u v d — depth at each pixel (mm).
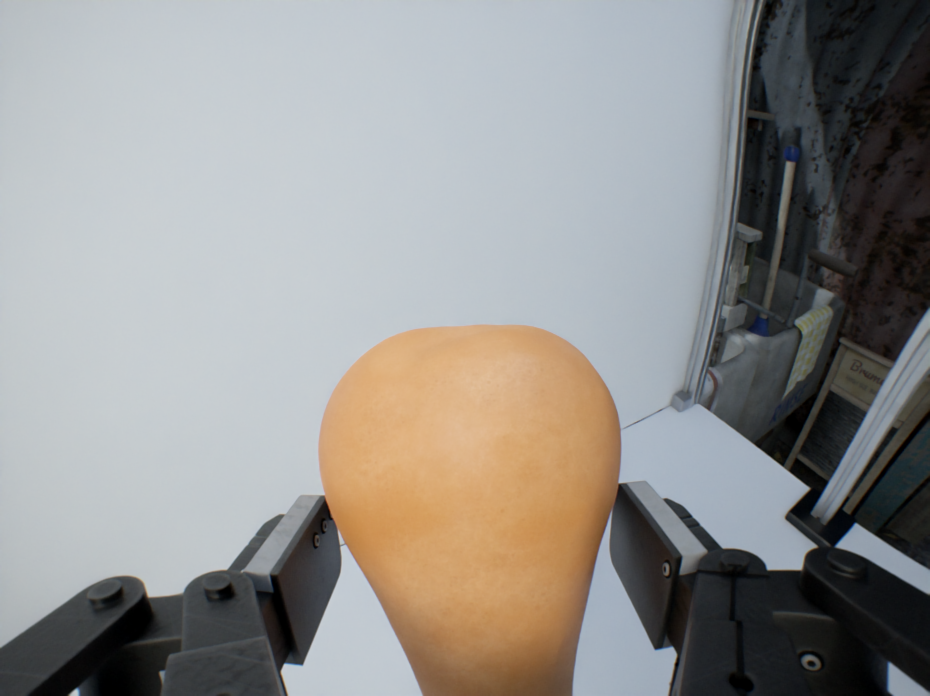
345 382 95
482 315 372
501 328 97
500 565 77
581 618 91
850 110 1094
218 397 300
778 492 428
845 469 341
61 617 53
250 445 328
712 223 456
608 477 89
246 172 245
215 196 243
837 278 1281
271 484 352
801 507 391
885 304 1142
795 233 1392
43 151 186
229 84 215
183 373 280
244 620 56
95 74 182
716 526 406
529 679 80
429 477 77
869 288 1174
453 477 76
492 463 76
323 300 306
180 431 296
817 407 1391
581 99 320
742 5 331
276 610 71
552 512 79
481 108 291
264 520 365
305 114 245
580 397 86
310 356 320
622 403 517
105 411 261
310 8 213
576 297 409
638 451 508
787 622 55
